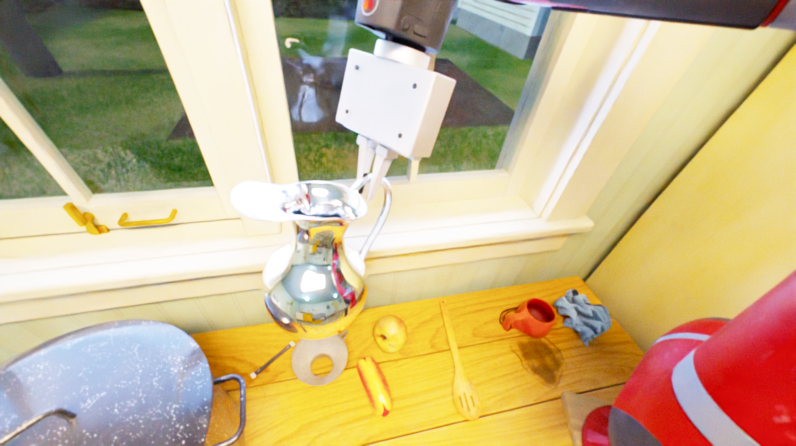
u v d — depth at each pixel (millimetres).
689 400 253
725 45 524
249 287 669
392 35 315
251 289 675
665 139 647
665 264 746
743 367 216
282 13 8269
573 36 549
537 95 635
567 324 783
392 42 316
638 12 299
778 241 565
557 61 576
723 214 633
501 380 689
